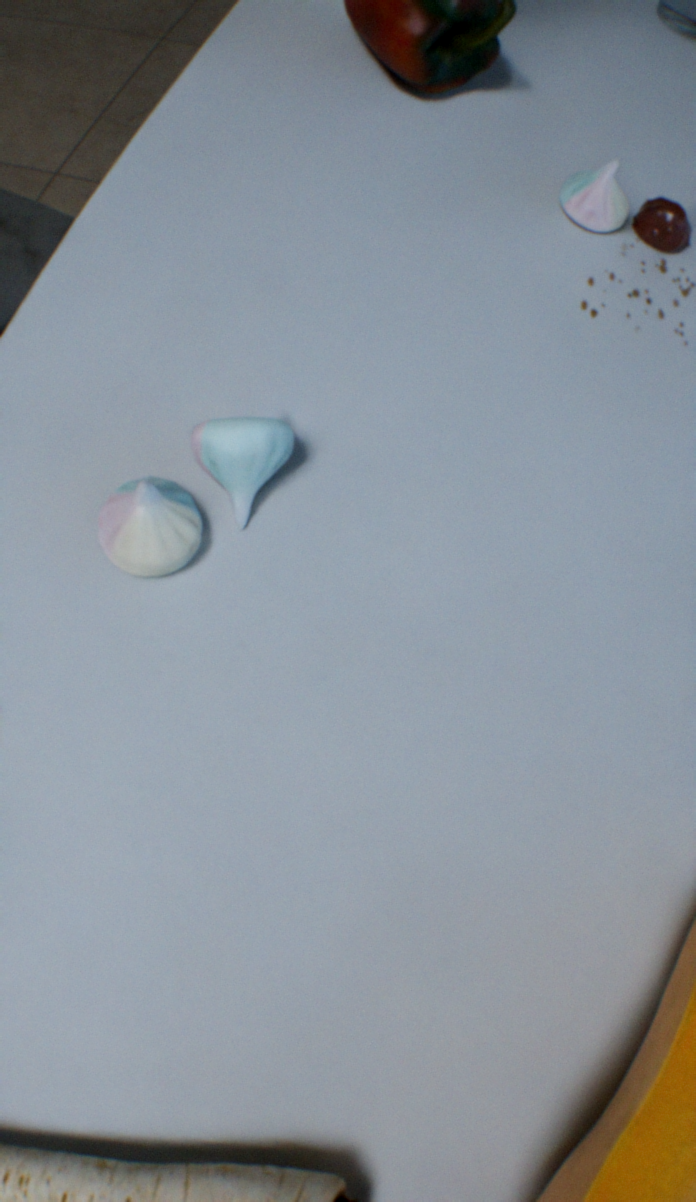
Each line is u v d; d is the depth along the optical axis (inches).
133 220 16.62
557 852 12.98
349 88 19.23
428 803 13.02
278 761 12.96
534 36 21.52
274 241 16.84
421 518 14.84
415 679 13.74
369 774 13.07
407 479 15.10
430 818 12.94
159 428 14.82
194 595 13.77
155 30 63.40
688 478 16.02
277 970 11.80
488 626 14.26
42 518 13.90
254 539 14.27
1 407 14.58
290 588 14.03
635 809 13.41
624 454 16.00
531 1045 11.80
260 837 12.50
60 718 12.73
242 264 16.49
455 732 13.50
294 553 14.27
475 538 14.84
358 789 12.96
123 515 13.11
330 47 19.88
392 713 13.48
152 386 15.13
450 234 17.59
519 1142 11.21
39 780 12.34
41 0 64.04
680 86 21.72
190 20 64.50
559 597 14.64
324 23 20.34
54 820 12.15
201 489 14.49
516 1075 11.61
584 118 20.14
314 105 18.78
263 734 13.08
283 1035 11.45
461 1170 10.97
